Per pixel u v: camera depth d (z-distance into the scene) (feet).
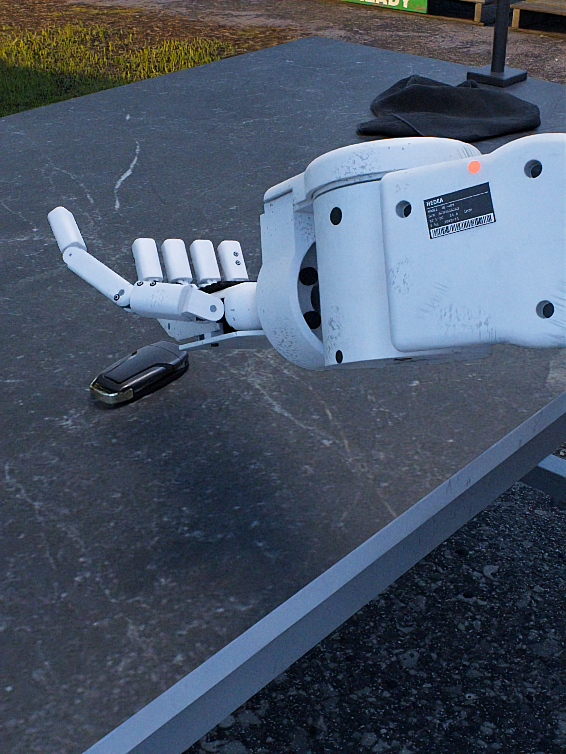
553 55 15.904
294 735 4.903
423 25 17.666
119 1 19.492
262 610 1.856
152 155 3.953
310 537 2.028
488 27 17.536
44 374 2.563
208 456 2.262
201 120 4.327
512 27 17.307
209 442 2.308
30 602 1.874
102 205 3.518
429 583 5.800
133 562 1.967
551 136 1.356
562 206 1.343
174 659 1.756
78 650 1.774
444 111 4.273
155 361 2.509
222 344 1.992
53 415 2.404
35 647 1.780
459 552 6.012
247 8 18.889
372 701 5.078
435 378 2.540
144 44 16.571
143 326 2.775
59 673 1.729
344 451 2.277
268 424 2.369
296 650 2.028
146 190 3.637
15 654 1.766
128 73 14.781
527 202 1.365
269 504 2.117
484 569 5.897
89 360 2.621
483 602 5.668
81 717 1.649
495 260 1.384
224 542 2.016
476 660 5.305
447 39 16.796
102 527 2.056
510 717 4.988
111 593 1.894
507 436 2.335
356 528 2.051
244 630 1.813
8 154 3.973
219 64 5.107
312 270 1.807
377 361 1.588
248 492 2.152
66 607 1.863
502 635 5.454
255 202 3.535
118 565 1.960
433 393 2.481
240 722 4.970
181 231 3.324
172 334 2.094
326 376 2.550
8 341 2.707
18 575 1.936
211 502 2.124
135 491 2.156
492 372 2.563
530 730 4.920
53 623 1.829
